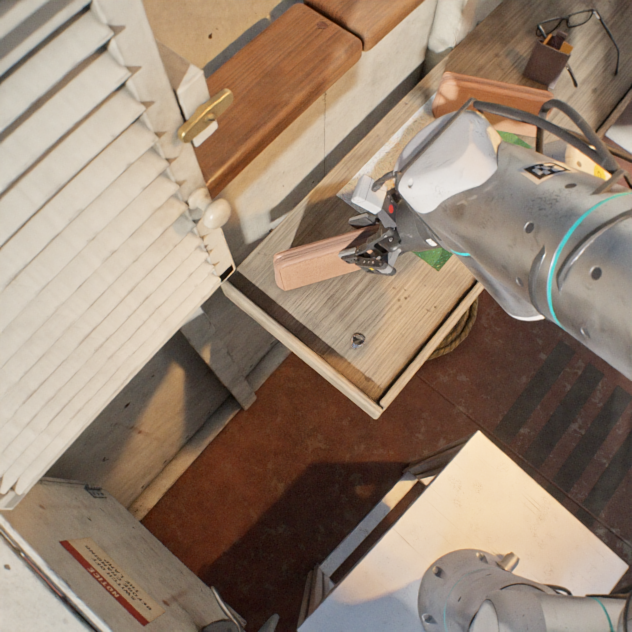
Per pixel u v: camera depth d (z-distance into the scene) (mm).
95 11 260
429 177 491
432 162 498
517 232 404
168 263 486
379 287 938
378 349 908
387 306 929
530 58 1019
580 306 349
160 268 483
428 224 546
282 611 1571
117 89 316
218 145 715
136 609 714
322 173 1174
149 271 456
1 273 323
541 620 502
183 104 358
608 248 333
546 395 1756
